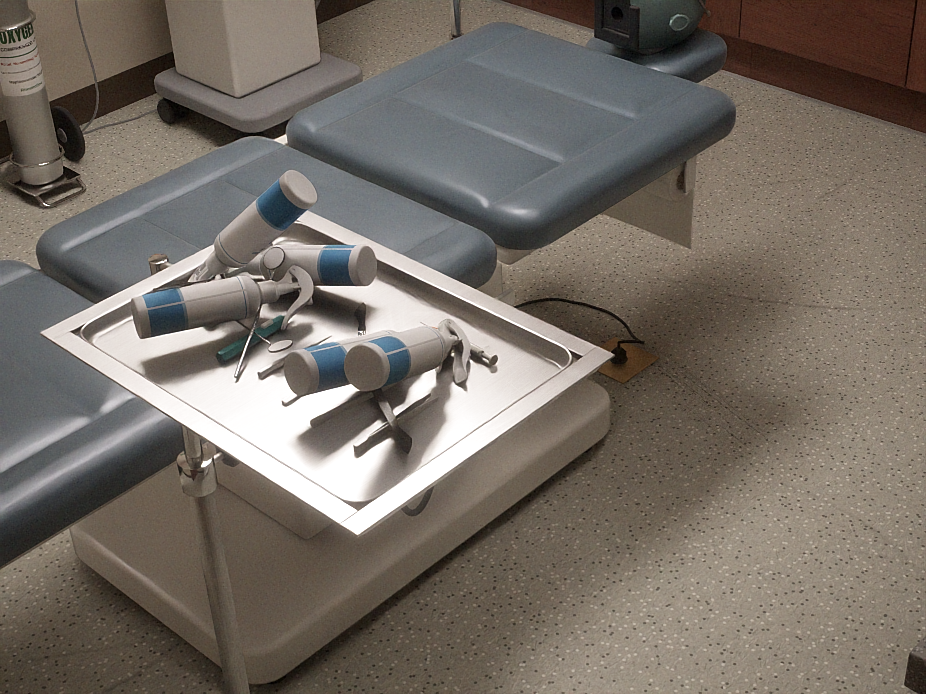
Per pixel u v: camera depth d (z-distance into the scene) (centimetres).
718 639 251.6
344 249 163.9
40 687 249.3
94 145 410.8
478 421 148.1
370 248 164.9
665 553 269.1
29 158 380.4
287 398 151.9
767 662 246.9
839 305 331.4
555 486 285.5
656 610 257.7
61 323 162.5
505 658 250.1
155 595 251.6
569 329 328.3
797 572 263.8
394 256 170.9
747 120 406.1
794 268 344.6
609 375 313.2
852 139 394.6
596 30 296.5
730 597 259.5
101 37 416.2
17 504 190.0
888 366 312.2
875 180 376.3
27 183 385.3
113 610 263.4
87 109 421.0
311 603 247.0
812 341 320.7
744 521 275.2
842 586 260.5
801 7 394.6
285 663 242.9
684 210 294.6
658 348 321.0
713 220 363.7
